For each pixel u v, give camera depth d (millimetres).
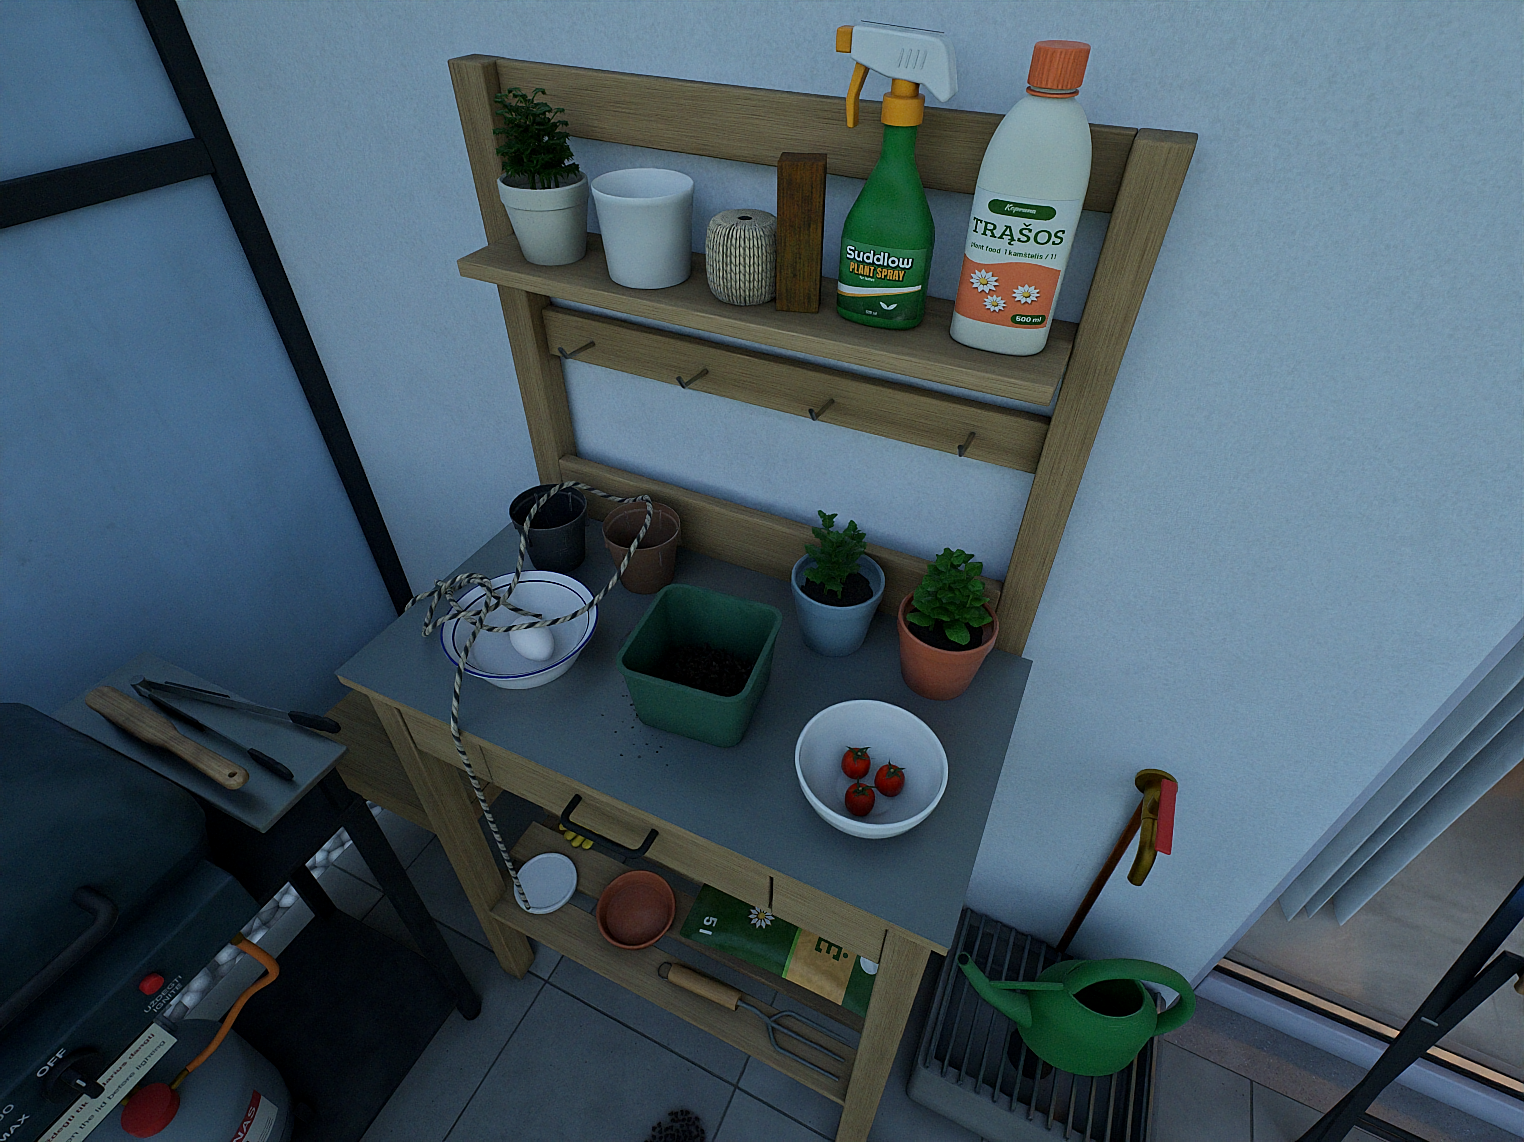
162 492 1153
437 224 1023
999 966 1473
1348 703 877
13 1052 719
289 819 977
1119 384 774
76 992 756
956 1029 1288
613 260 783
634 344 959
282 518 1340
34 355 974
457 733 874
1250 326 698
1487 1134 1345
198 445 1179
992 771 841
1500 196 583
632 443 1110
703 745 861
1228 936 1195
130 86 984
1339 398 702
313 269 1177
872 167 719
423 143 957
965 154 681
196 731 947
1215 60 603
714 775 832
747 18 722
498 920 1348
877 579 943
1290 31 577
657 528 1061
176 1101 1005
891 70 611
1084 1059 1200
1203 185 651
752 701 851
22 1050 720
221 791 887
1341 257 642
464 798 1150
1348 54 572
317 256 1157
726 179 821
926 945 718
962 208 740
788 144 739
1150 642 939
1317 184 621
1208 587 864
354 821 1004
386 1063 1296
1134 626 935
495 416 1201
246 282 1174
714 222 734
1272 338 696
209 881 836
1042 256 632
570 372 1079
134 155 995
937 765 791
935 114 673
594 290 790
